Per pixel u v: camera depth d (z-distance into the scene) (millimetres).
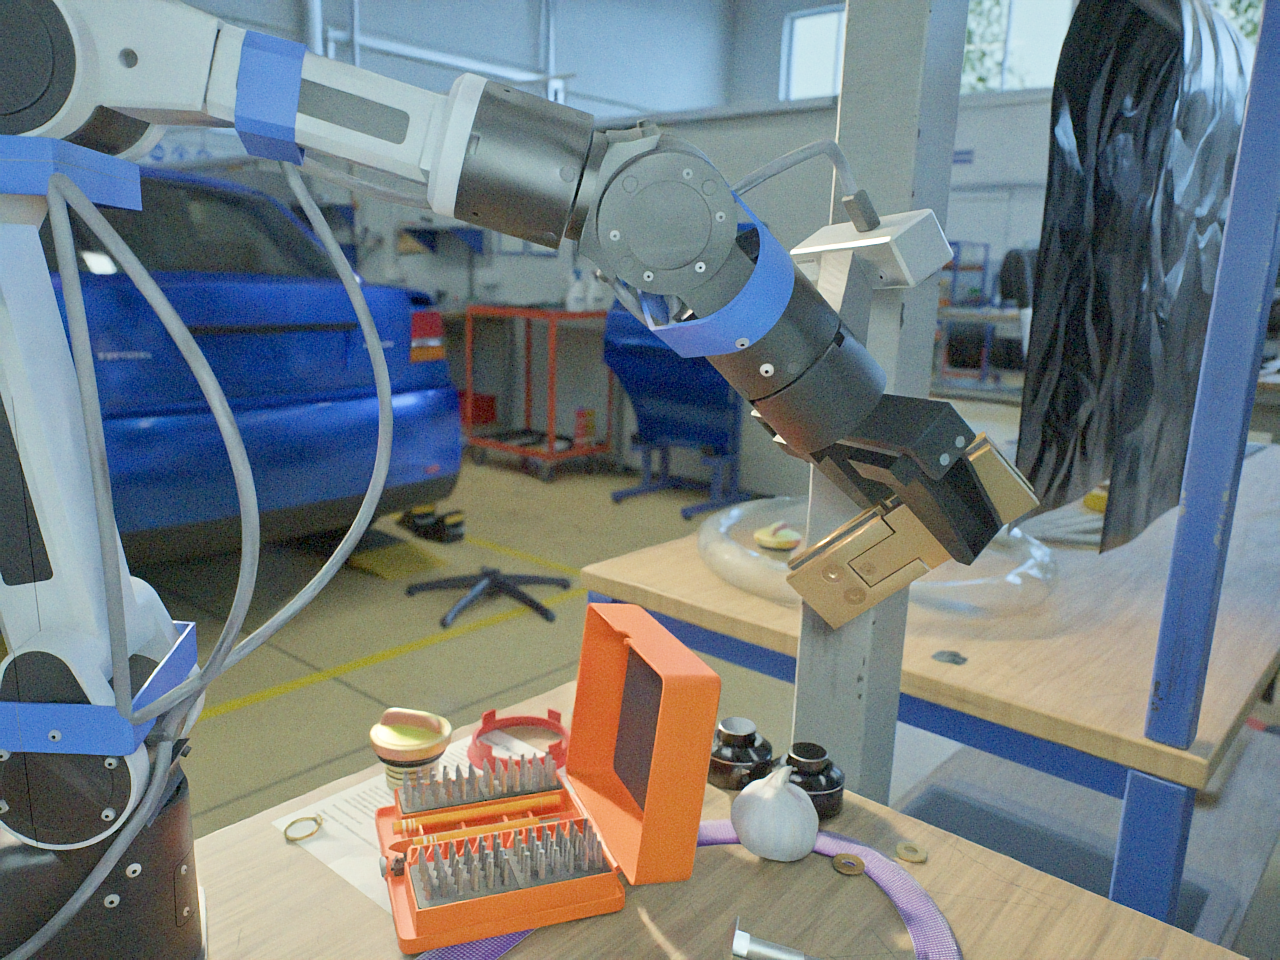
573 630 3241
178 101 371
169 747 429
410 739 626
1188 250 855
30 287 406
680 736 514
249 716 2572
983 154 14044
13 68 346
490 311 5469
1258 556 1221
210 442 2750
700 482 5554
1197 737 730
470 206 399
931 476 406
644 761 597
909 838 604
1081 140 862
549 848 523
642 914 525
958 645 895
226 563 3837
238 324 2821
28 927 428
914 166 629
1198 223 871
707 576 1073
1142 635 936
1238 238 640
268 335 2934
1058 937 519
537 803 588
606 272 414
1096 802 1820
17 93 348
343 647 3043
